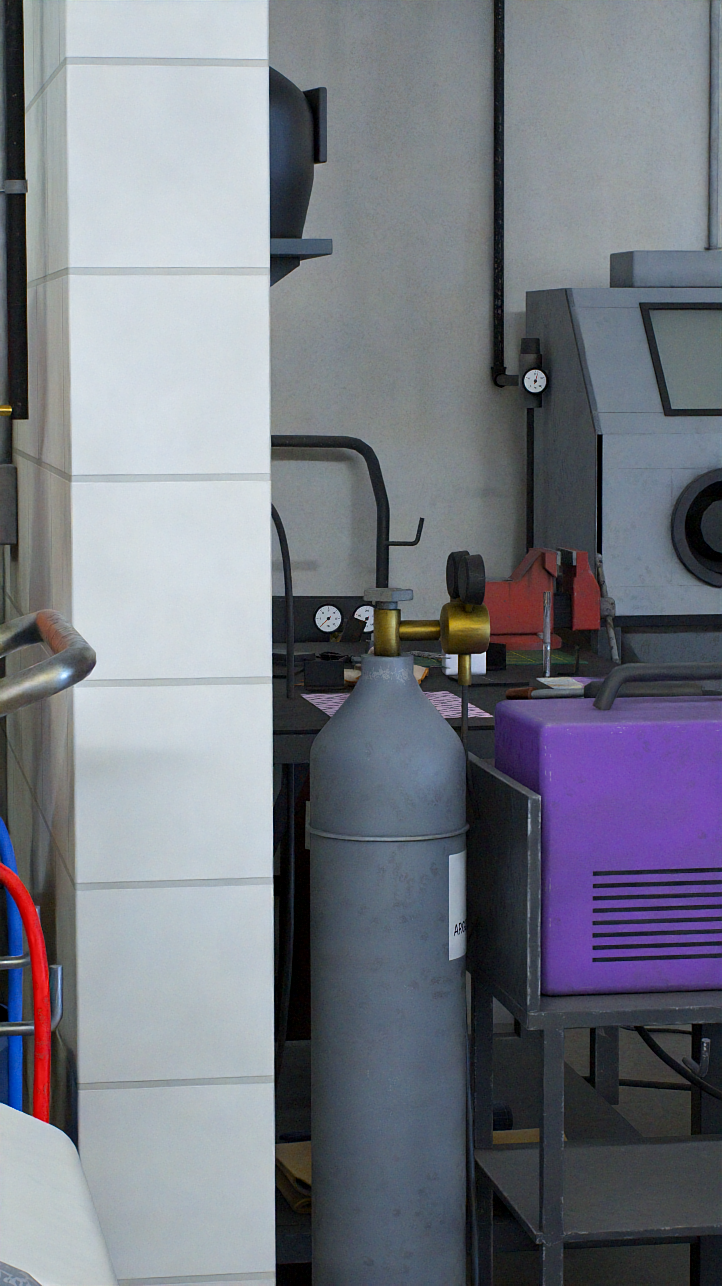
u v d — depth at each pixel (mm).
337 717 3576
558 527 5819
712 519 5569
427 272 6166
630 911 3532
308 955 5868
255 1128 3187
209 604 3130
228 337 3108
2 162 4033
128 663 3122
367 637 6052
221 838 3153
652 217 6230
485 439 6216
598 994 3550
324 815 3556
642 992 3552
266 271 3108
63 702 3245
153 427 3104
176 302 3097
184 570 3122
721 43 6220
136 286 3089
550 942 3521
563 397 5760
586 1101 4861
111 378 3093
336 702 4349
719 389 6128
